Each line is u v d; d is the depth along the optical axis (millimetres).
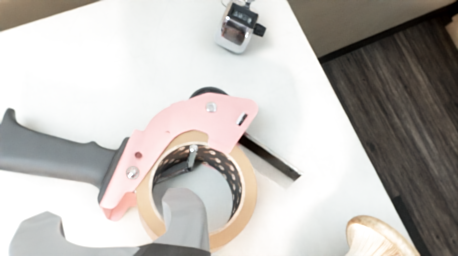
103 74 446
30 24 442
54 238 221
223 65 476
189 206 245
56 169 376
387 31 1560
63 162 378
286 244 445
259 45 491
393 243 379
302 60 499
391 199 1498
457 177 1575
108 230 412
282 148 468
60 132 423
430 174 1554
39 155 377
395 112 1584
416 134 1581
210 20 486
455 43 1709
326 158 476
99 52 450
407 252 374
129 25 464
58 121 425
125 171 365
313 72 498
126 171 364
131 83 450
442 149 1589
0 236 391
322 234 455
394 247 388
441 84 1655
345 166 479
